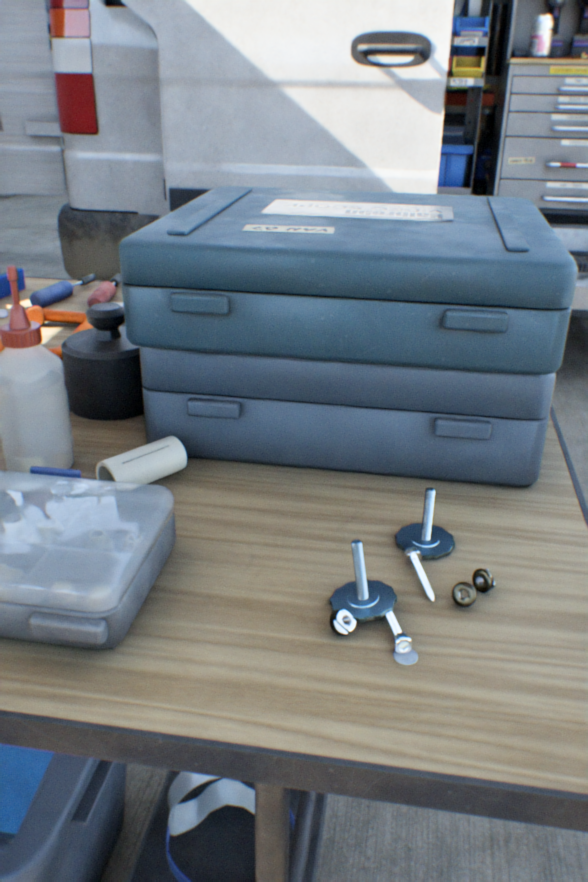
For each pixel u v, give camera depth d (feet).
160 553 1.473
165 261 1.665
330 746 1.137
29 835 2.585
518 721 1.185
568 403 8.481
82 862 3.116
